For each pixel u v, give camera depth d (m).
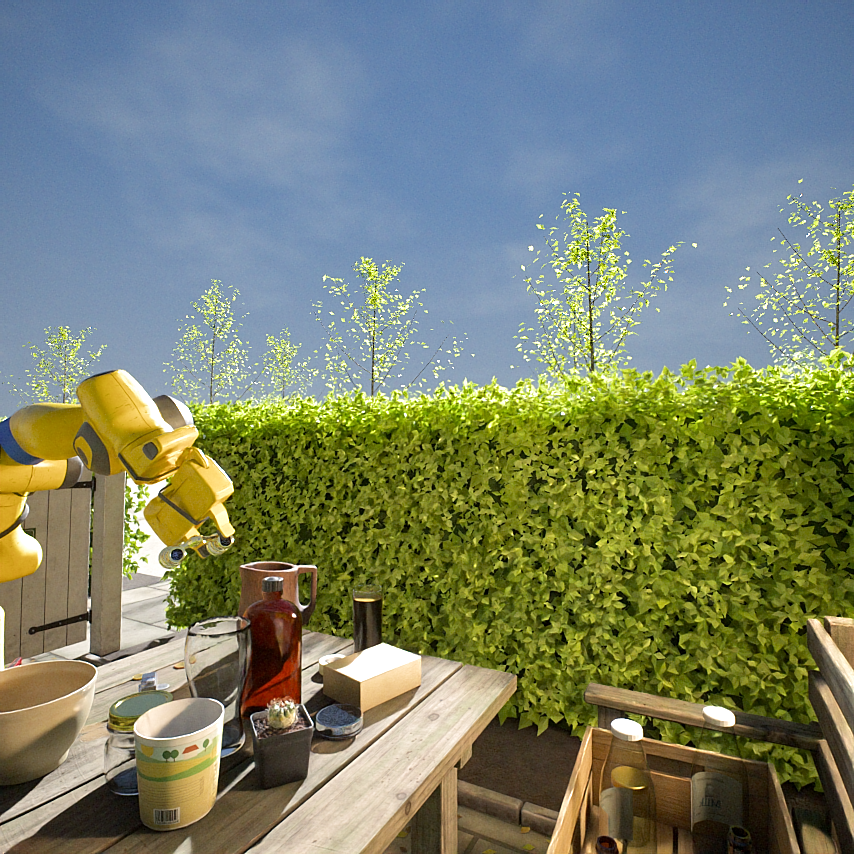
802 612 1.671
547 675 2.045
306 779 0.630
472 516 2.272
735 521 1.784
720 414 1.837
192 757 0.544
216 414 3.069
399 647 2.330
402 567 2.359
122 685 0.887
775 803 0.802
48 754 0.619
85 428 0.762
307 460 2.655
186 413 0.891
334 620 2.652
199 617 3.070
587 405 2.076
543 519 2.095
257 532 2.894
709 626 1.796
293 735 0.623
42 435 0.906
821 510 1.629
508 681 0.912
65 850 0.504
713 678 1.746
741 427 1.801
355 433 2.569
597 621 1.923
